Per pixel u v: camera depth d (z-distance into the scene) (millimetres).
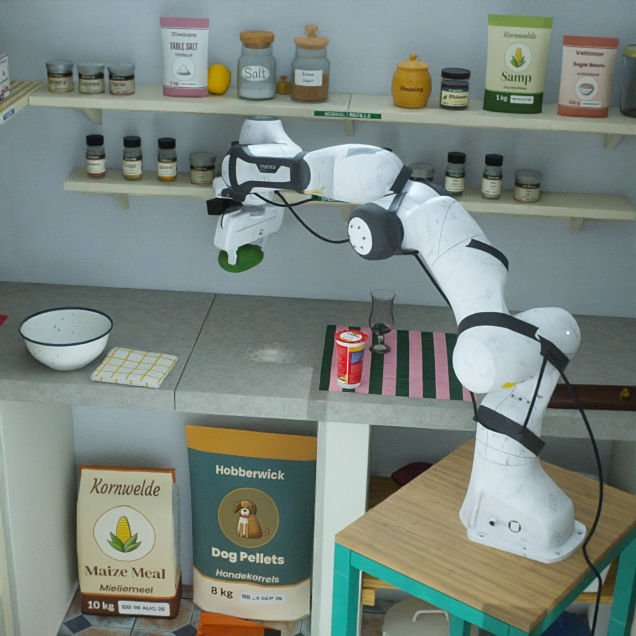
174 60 2575
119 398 2442
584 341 2717
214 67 2611
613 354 2656
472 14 2604
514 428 1942
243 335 2691
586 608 3216
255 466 2986
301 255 2869
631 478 2745
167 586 3101
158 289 2937
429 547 1990
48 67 2598
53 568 2997
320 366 2552
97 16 2674
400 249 2022
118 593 3118
